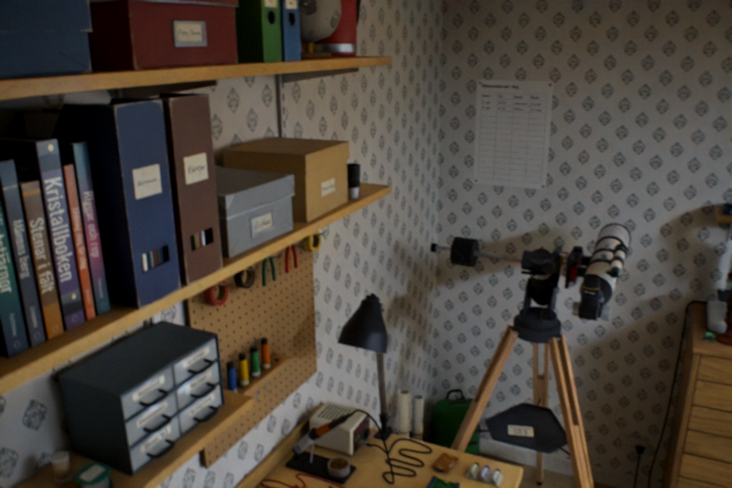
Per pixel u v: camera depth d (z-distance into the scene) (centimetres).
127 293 87.0
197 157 93.8
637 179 233.2
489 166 256.7
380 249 220.6
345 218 193.3
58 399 104.7
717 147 218.4
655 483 262.1
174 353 108.6
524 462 287.1
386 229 223.2
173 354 108.2
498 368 208.8
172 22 88.0
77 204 79.4
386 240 224.4
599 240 208.9
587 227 246.3
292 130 160.2
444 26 248.9
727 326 200.4
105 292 85.4
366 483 162.5
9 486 97.7
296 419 180.9
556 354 199.7
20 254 72.9
